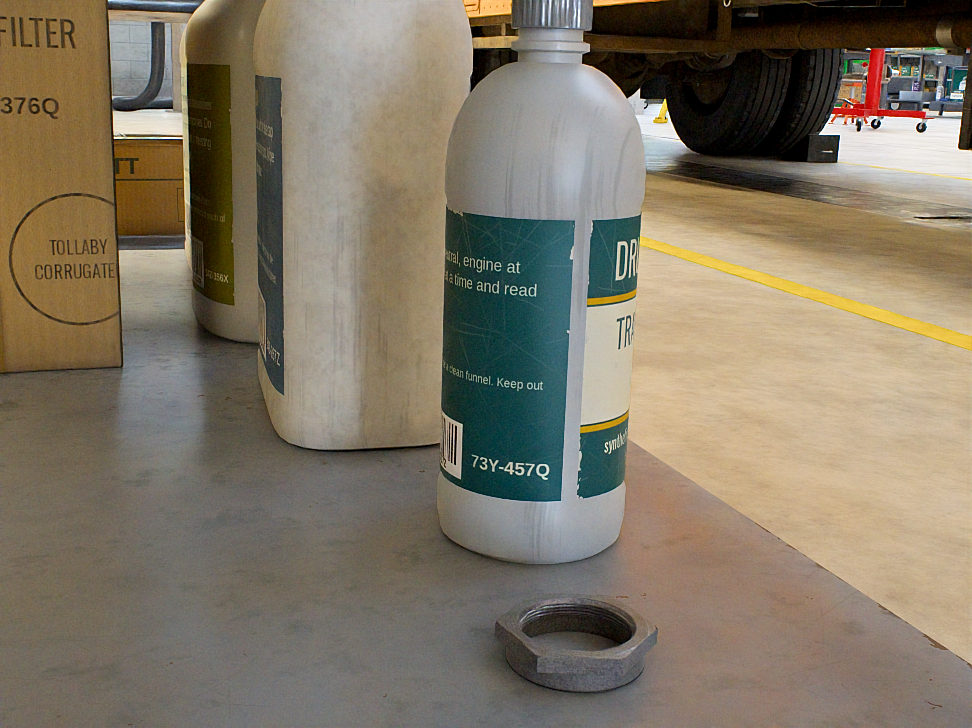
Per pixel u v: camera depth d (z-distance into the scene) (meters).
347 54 0.597
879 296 2.483
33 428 0.678
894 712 0.402
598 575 0.504
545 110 0.470
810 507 1.240
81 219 0.784
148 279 1.148
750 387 1.715
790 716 0.397
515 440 0.497
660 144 7.757
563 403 0.494
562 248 0.477
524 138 0.469
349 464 0.634
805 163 6.419
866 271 2.807
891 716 0.399
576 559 0.517
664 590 0.492
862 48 4.538
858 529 1.184
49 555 0.506
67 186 0.777
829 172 5.837
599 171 0.474
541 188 0.470
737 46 4.867
